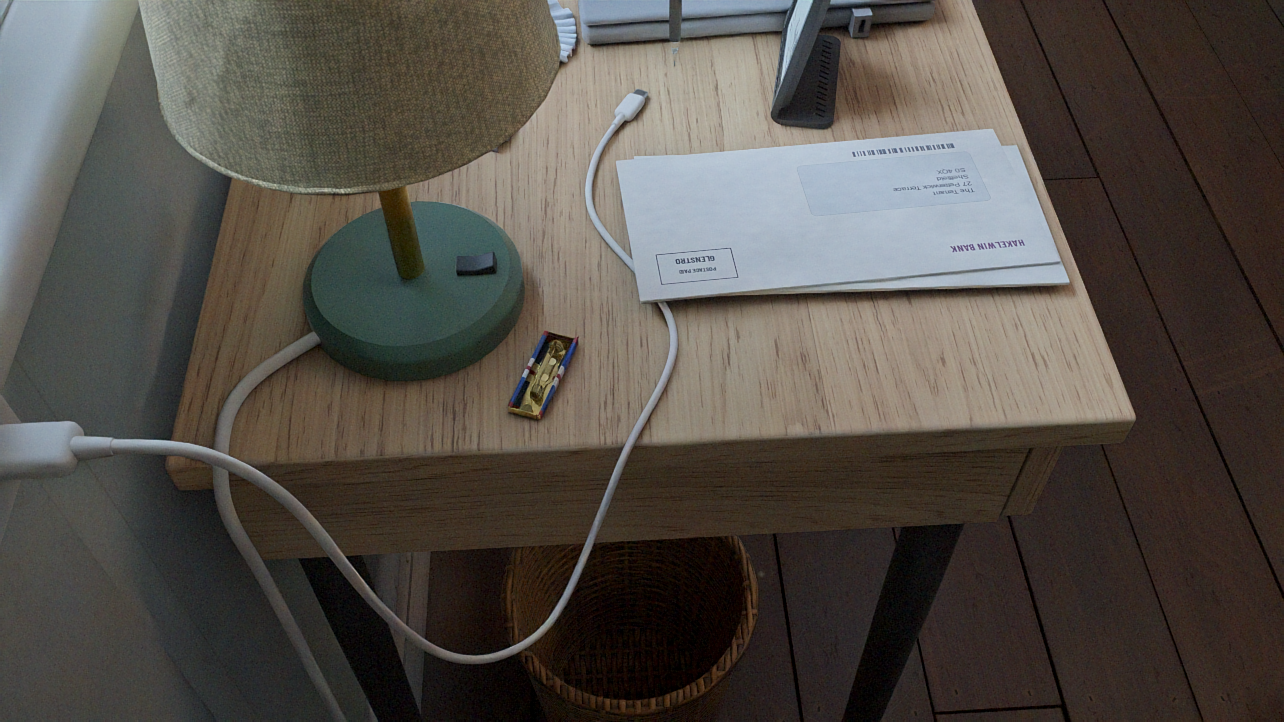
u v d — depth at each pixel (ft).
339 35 1.302
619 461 1.791
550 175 2.181
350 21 1.295
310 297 1.914
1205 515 4.523
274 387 1.875
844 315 1.962
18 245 1.258
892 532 4.491
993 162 2.165
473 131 1.460
